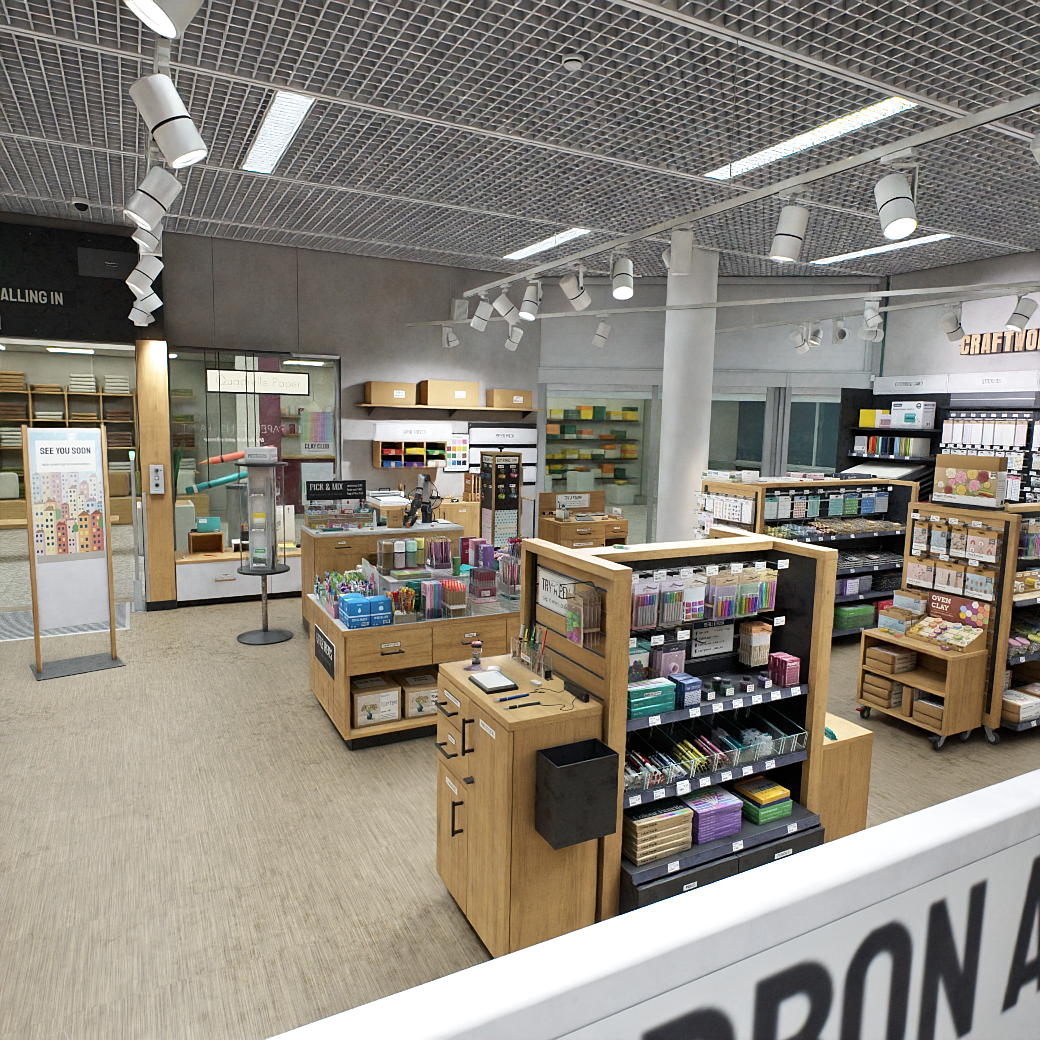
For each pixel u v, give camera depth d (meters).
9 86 4.015
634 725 2.517
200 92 4.068
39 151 5.049
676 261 3.668
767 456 8.898
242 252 7.445
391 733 4.225
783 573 2.994
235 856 3.124
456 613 4.280
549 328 9.073
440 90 3.932
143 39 3.506
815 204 5.771
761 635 2.991
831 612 2.864
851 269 8.183
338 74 3.767
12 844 3.174
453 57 3.605
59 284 6.630
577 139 4.604
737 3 3.046
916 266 7.968
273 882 2.956
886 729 4.582
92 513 5.344
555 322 9.055
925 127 4.322
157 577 6.894
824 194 5.577
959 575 4.459
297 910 2.793
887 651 4.635
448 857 2.774
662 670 2.729
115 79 3.882
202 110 4.303
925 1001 0.279
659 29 3.342
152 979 2.439
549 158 4.912
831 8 3.143
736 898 0.235
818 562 2.836
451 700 2.682
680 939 0.217
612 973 0.206
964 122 2.420
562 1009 0.199
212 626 6.459
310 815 3.455
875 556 6.453
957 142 4.490
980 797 0.303
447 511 8.154
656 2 3.054
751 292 8.712
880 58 3.518
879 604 6.444
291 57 3.657
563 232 6.841
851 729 3.165
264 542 6.004
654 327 8.906
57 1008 2.312
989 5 3.072
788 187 3.070
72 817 3.394
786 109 4.062
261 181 5.555
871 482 6.682
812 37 3.338
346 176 5.443
